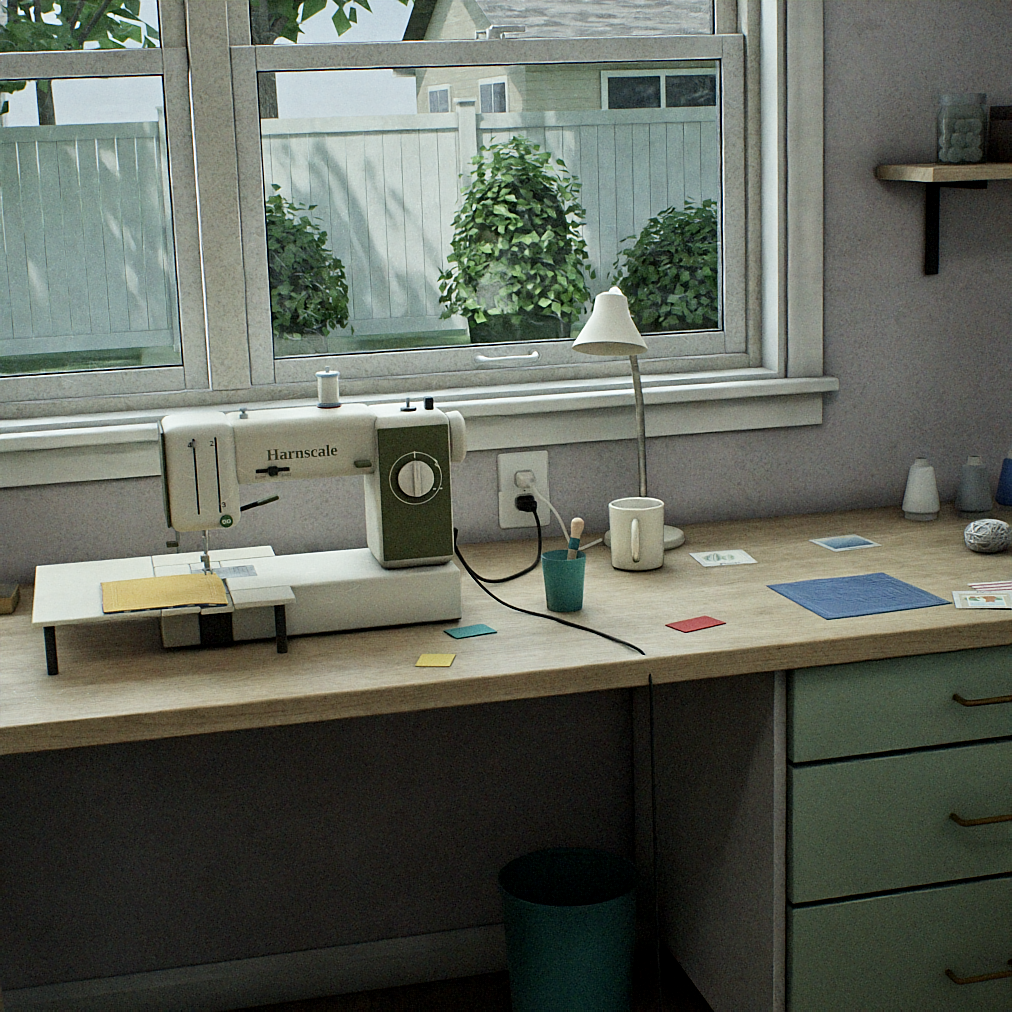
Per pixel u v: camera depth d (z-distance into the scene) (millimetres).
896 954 2378
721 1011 2585
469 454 2777
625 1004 2682
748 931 2442
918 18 2808
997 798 2366
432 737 2858
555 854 2794
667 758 2744
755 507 2912
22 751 2014
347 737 2824
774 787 2301
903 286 2895
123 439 2604
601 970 2626
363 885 2882
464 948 2935
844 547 2689
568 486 2827
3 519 2625
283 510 2724
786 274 2842
